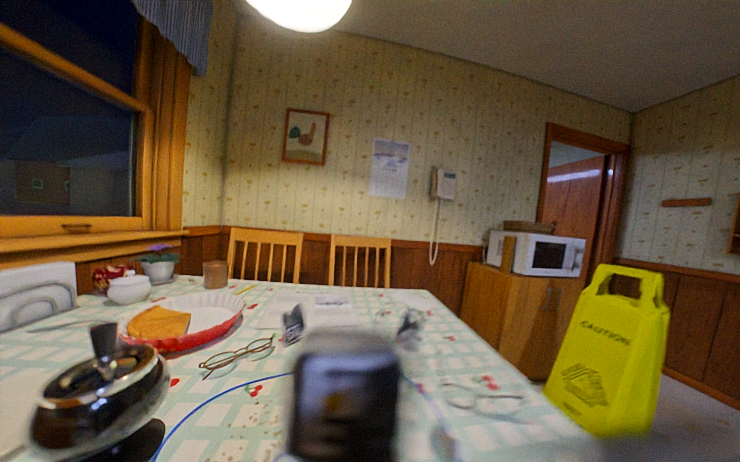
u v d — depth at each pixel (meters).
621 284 1.629
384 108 1.305
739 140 1.080
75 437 0.137
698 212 1.233
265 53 1.169
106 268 0.503
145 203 0.773
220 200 1.204
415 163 1.369
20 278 0.338
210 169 1.080
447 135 1.381
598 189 1.780
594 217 1.802
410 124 1.338
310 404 0.068
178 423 0.223
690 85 1.230
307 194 1.292
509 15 1.003
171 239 0.847
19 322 0.339
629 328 0.693
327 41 1.212
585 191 1.892
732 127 1.106
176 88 0.783
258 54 1.164
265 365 0.345
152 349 0.207
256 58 1.165
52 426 0.133
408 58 1.293
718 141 1.159
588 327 0.815
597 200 1.784
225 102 1.132
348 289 0.805
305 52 1.201
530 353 1.125
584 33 1.028
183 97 0.821
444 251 1.458
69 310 0.411
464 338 0.500
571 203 2.022
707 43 0.951
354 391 0.070
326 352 0.070
